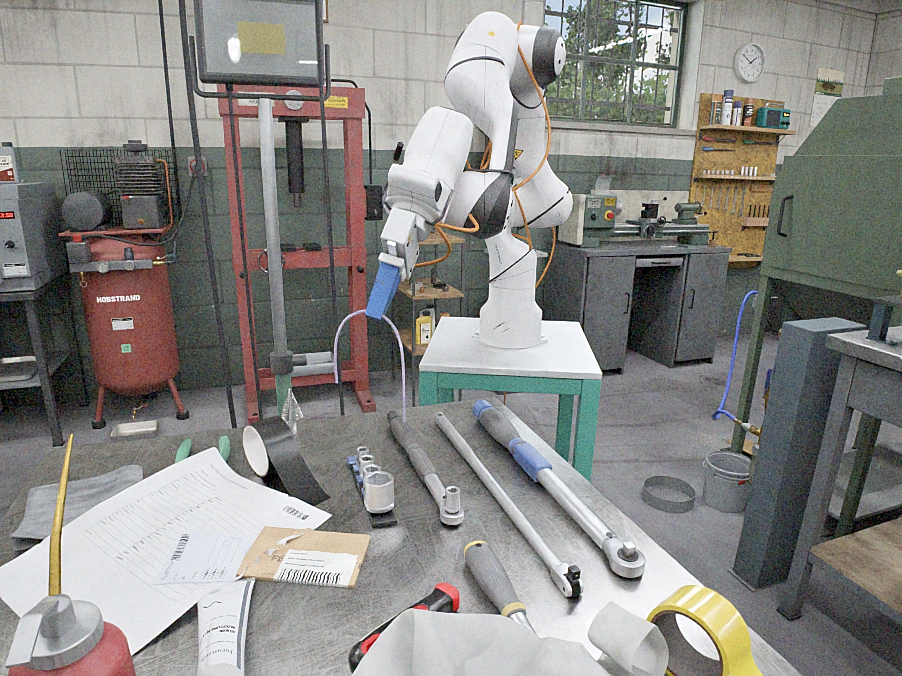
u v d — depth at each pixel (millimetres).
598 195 3370
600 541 591
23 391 2966
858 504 1853
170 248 3018
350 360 3535
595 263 3293
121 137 2796
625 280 3397
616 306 3428
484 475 721
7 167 2390
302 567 561
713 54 3769
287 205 3156
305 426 880
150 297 2650
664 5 3731
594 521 615
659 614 440
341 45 3012
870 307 1767
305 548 589
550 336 1446
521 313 1332
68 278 2893
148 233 2778
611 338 3483
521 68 1044
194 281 3106
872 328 1356
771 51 3917
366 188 2882
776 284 2098
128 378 2674
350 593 532
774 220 2043
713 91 3850
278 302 1121
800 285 1979
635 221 3558
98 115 2734
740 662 409
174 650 460
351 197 2845
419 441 838
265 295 3254
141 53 2720
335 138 3139
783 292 2105
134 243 2511
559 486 682
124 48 2691
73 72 2649
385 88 3150
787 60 3984
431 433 864
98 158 2787
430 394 1241
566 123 3540
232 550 584
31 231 2368
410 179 713
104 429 2739
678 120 3985
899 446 2420
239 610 481
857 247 1755
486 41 930
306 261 2871
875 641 1515
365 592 534
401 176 714
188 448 780
